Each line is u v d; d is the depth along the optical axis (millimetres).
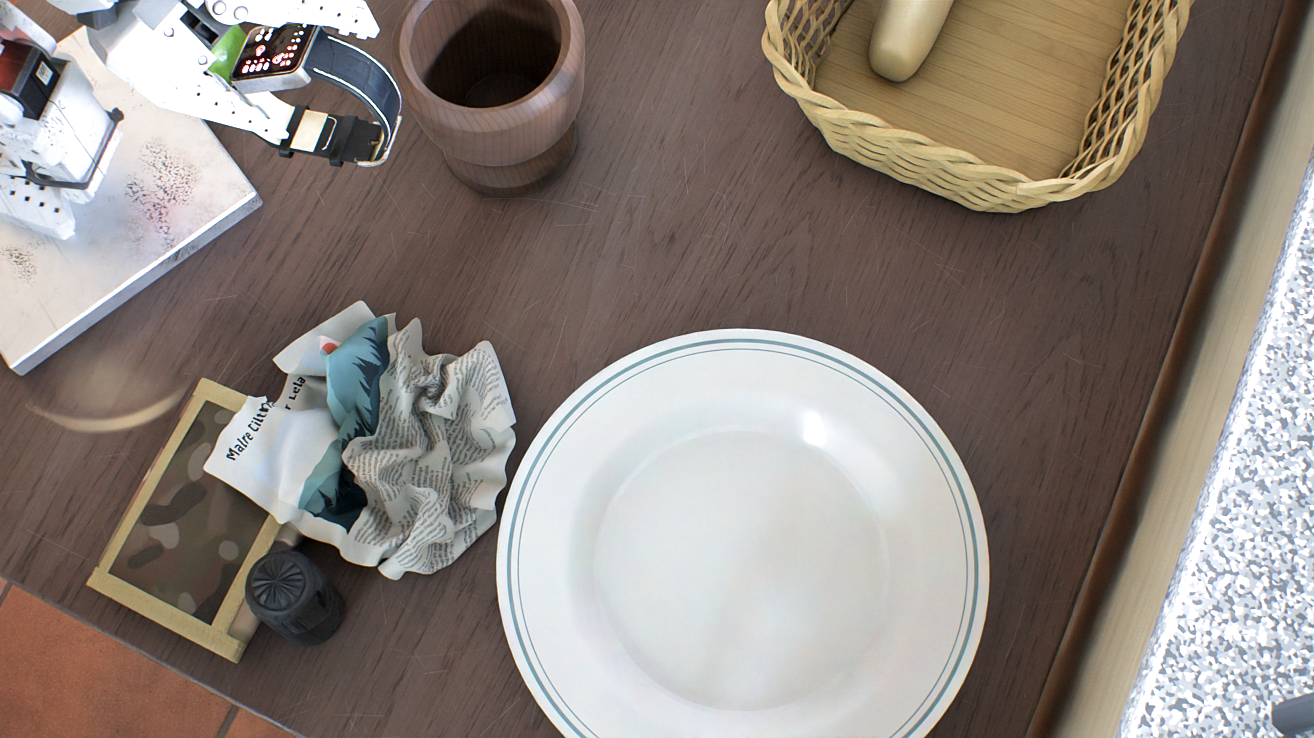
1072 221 816
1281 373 518
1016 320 796
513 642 718
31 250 808
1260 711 476
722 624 737
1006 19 857
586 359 794
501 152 758
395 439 768
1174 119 838
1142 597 686
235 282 816
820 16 837
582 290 808
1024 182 731
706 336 772
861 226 818
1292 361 520
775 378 766
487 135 735
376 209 829
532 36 799
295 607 676
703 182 830
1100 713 668
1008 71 844
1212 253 895
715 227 820
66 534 766
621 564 749
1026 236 813
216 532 741
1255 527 499
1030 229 815
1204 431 705
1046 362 787
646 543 752
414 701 731
